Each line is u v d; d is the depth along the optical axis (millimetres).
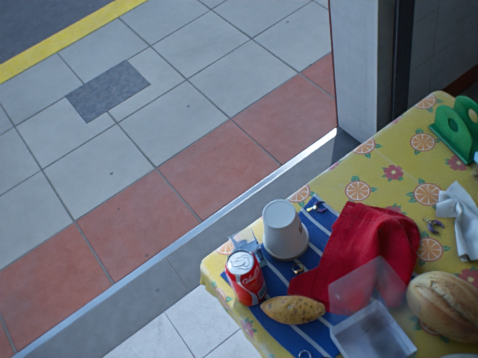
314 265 1059
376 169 1172
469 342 892
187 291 1936
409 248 1000
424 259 1022
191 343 1812
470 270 992
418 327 947
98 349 1867
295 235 1025
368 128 2079
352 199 1137
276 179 2165
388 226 1023
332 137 2242
